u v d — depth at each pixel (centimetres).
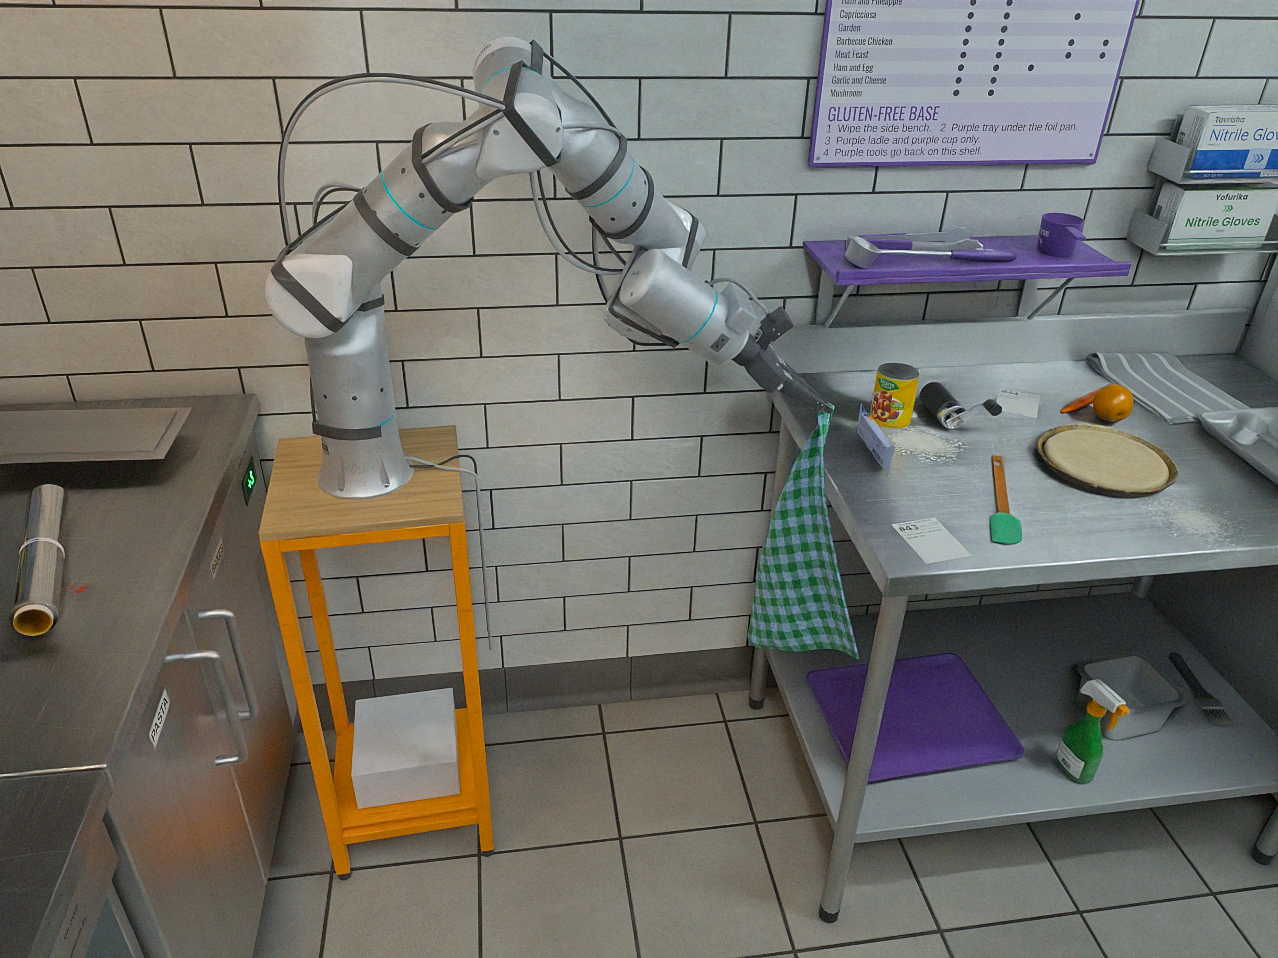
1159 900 197.8
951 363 201.6
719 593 230.1
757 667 232.7
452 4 155.2
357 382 149.9
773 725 235.5
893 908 194.5
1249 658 215.4
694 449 207.5
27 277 167.2
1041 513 155.7
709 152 174.1
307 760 222.5
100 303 171.5
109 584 134.3
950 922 192.1
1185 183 180.0
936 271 169.9
